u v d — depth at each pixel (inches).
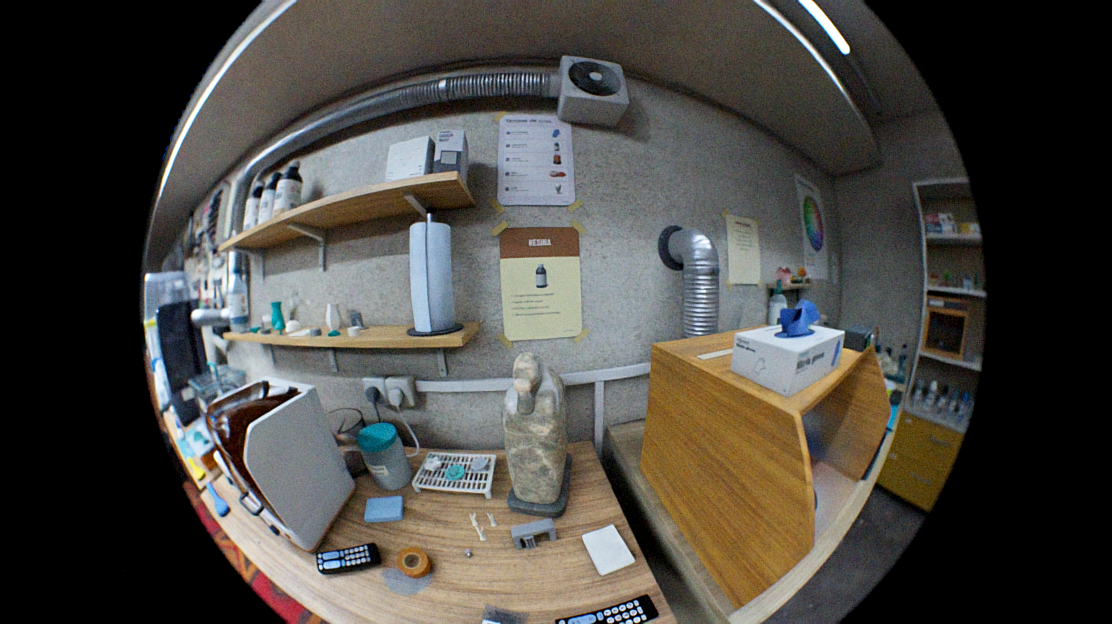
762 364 8.23
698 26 11.99
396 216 20.08
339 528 7.50
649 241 24.86
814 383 6.79
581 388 25.01
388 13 7.53
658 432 15.49
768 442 6.31
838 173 29.72
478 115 20.39
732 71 17.34
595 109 19.66
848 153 20.66
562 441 15.45
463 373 22.72
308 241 17.86
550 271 23.17
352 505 10.47
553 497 14.70
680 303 26.22
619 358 25.44
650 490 15.19
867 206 23.91
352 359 20.27
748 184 27.09
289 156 15.13
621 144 23.36
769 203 28.22
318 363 19.25
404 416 21.87
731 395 8.92
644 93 23.20
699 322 20.52
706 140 25.25
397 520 10.96
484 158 21.12
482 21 12.99
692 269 20.55
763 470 6.13
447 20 11.59
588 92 19.45
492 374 23.25
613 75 18.46
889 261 20.00
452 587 6.62
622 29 15.00
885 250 20.85
